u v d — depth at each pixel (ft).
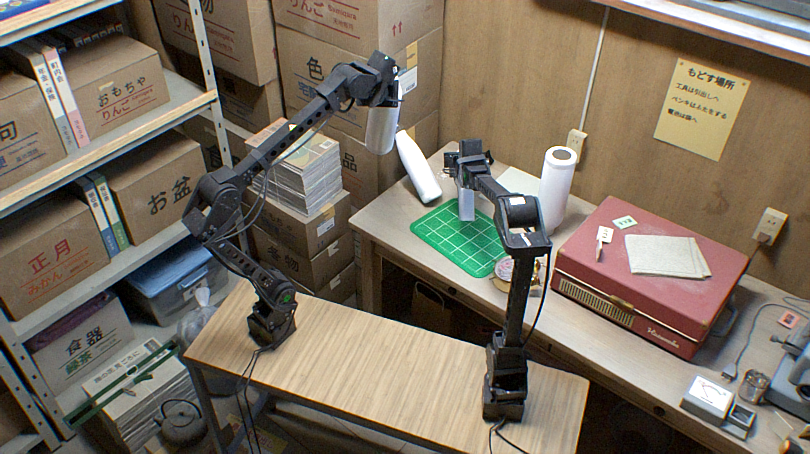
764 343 5.687
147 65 6.798
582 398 5.639
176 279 8.197
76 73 6.507
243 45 7.167
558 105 6.667
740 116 5.568
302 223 7.300
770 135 5.493
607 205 6.227
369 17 6.087
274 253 8.119
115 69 6.563
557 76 6.496
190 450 7.334
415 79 6.937
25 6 5.456
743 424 5.015
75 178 6.406
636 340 5.710
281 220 7.543
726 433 5.072
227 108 8.314
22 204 6.098
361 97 5.149
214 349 6.006
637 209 6.186
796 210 5.687
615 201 6.268
